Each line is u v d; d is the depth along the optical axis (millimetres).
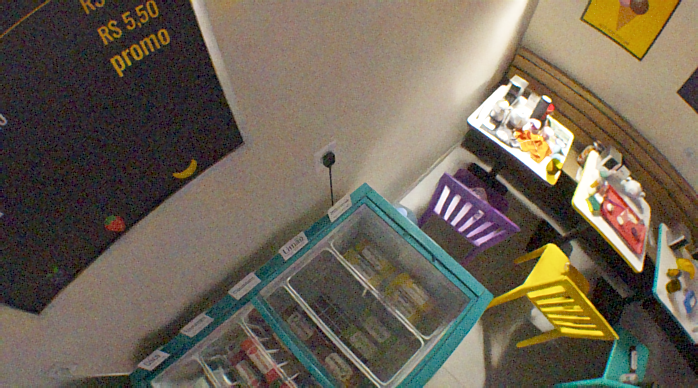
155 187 419
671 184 1099
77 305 401
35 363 344
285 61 457
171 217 498
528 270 1677
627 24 912
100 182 323
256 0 330
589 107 1428
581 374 1246
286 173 711
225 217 639
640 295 1146
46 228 274
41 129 207
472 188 1524
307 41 457
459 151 2227
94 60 219
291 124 594
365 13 499
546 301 1163
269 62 434
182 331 672
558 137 1329
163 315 691
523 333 1453
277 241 947
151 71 290
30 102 179
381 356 914
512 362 1363
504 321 1506
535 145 1276
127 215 401
